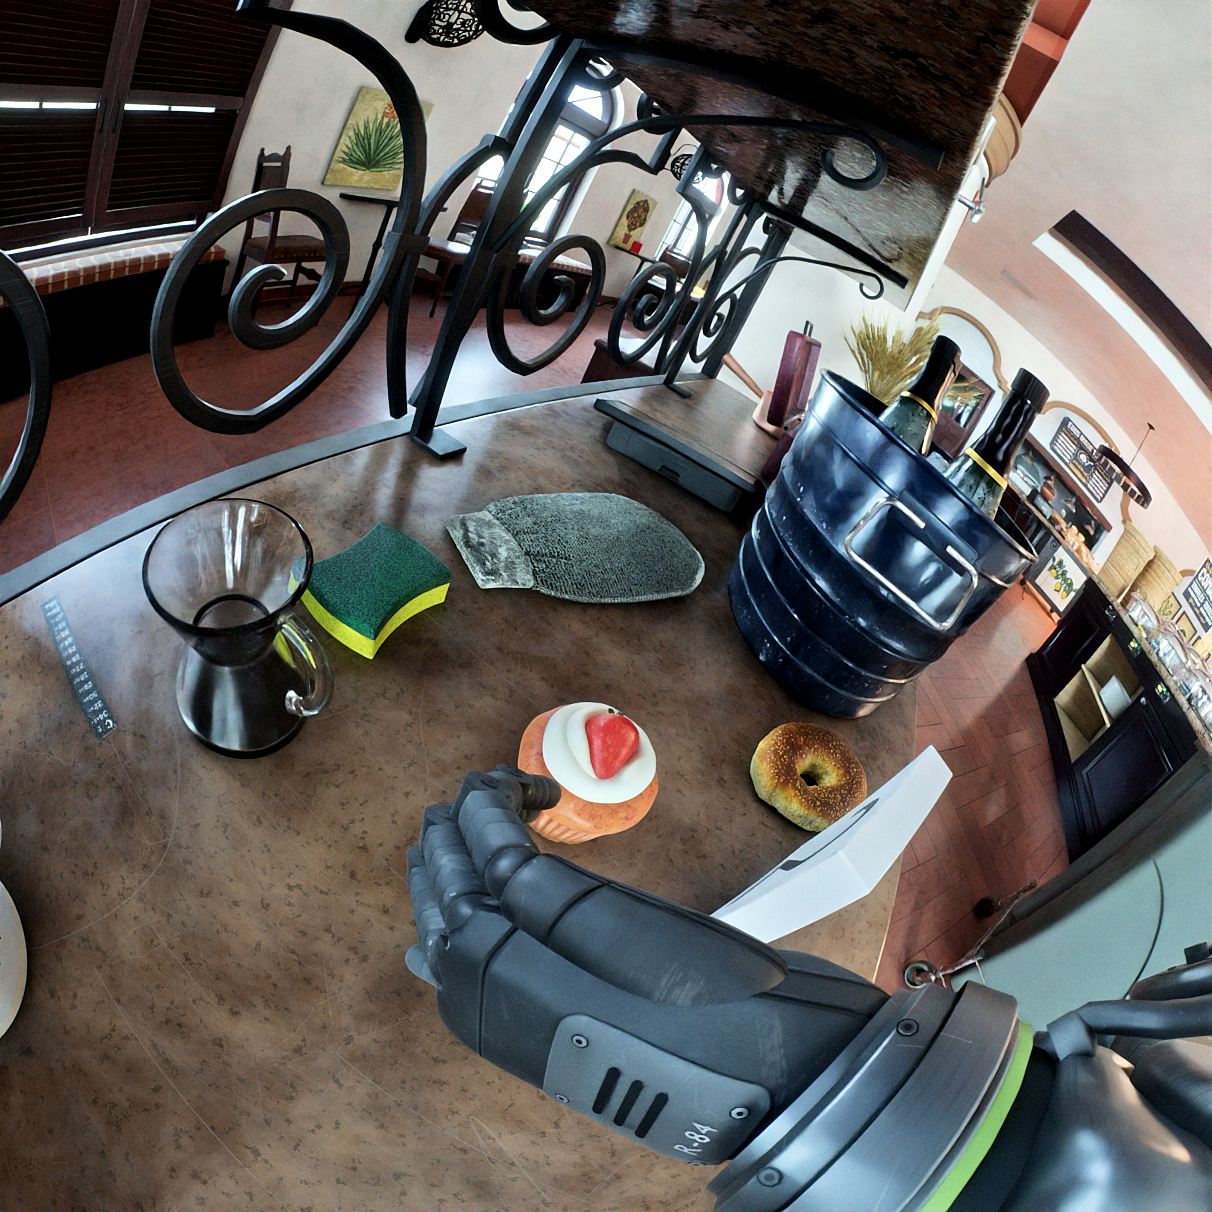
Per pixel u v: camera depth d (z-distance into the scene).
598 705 0.267
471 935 0.082
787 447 0.798
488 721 0.315
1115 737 1.514
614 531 0.497
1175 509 4.721
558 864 0.086
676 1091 0.051
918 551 0.325
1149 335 2.457
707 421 0.965
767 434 1.096
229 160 1.355
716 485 0.658
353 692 0.289
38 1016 0.059
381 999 0.166
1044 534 4.440
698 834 0.307
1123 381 3.692
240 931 0.157
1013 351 6.036
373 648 0.306
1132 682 1.909
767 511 0.474
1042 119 1.229
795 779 0.340
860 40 0.121
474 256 0.405
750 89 0.263
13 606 0.179
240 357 1.739
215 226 0.208
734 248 0.846
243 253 1.806
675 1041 0.058
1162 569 1.840
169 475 1.115
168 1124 0.062
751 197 0.760
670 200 4.875
